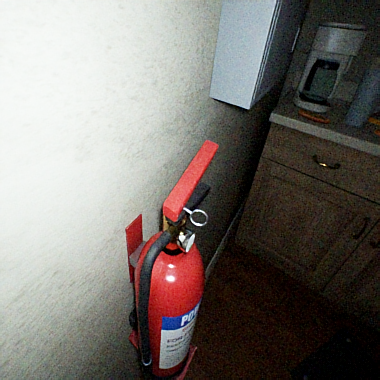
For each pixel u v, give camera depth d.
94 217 0.273
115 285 0.381
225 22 0.372
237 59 0.384
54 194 0.212
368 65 1.153
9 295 0.207
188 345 0.415
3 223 0.179
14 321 0.222
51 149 0.193
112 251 0.335
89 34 0.187
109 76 0.220
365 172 0.884
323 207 1.042
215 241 1.191
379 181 0.868
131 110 0.264
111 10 0.197
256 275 1.407
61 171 0.210
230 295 1.293
